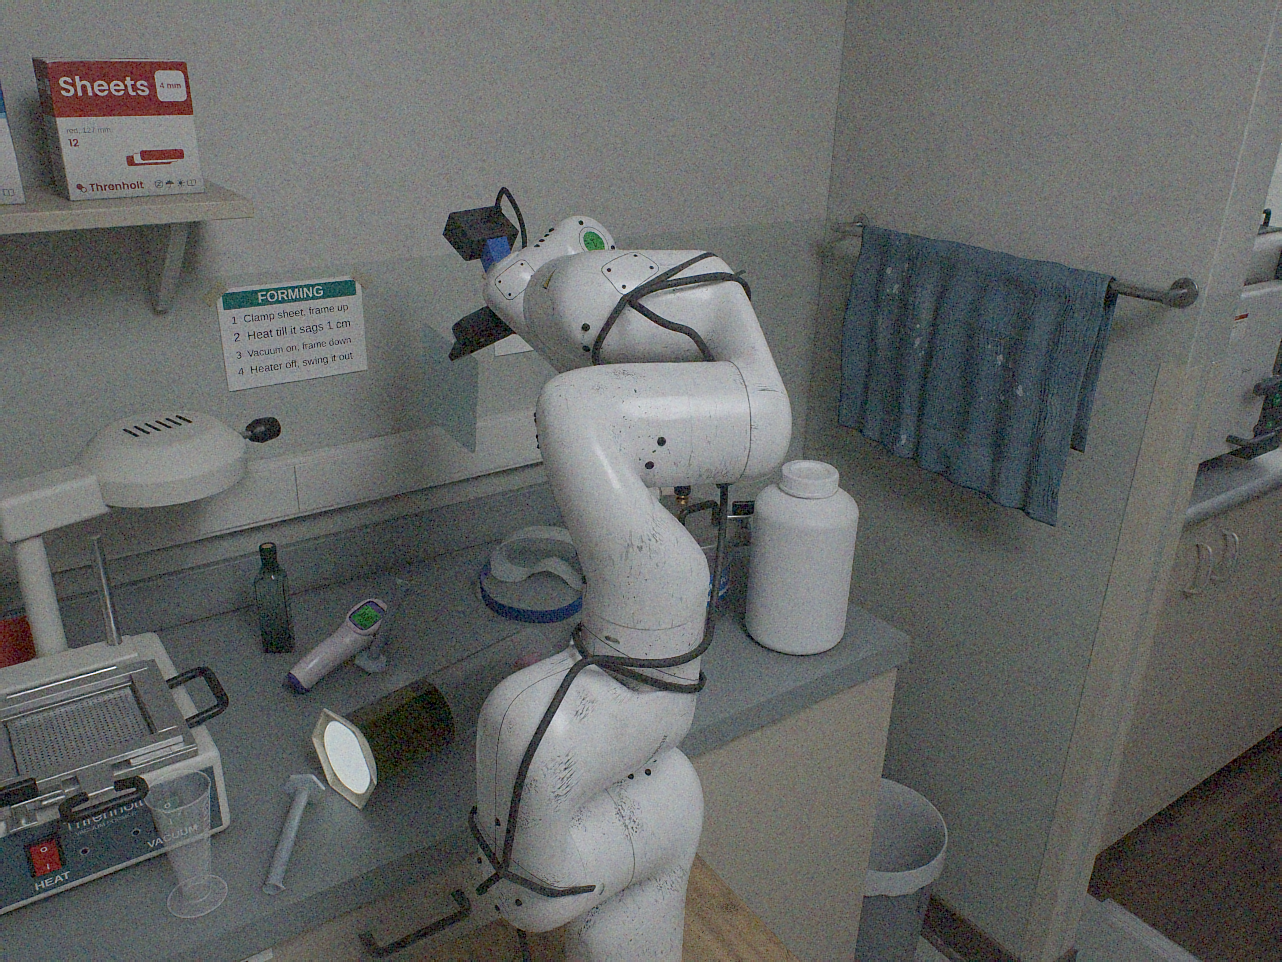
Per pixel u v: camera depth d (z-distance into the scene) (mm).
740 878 1414
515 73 1438
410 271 1447
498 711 665
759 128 1719
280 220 1321
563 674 675
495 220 1137
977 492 1730
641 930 777
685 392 672
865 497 1945
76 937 925
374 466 1485
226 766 1143
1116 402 1493
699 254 760
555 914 697
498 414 1604
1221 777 2518
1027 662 1720
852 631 1443
